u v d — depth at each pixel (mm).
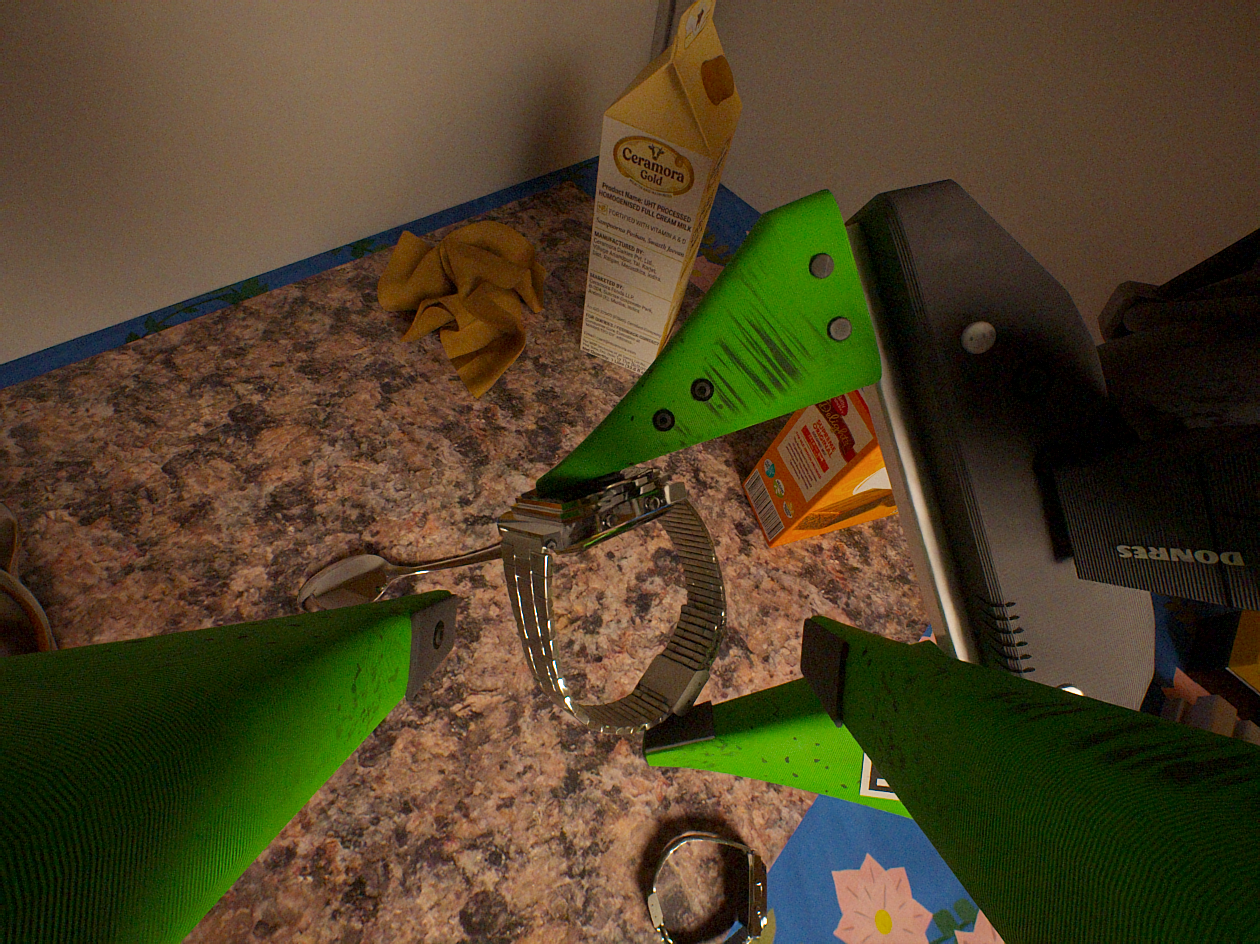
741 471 455
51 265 364
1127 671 103
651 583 390
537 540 105
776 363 102
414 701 324
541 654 112
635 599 381
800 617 398
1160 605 470
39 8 287
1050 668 104
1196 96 366
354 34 393
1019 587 101
